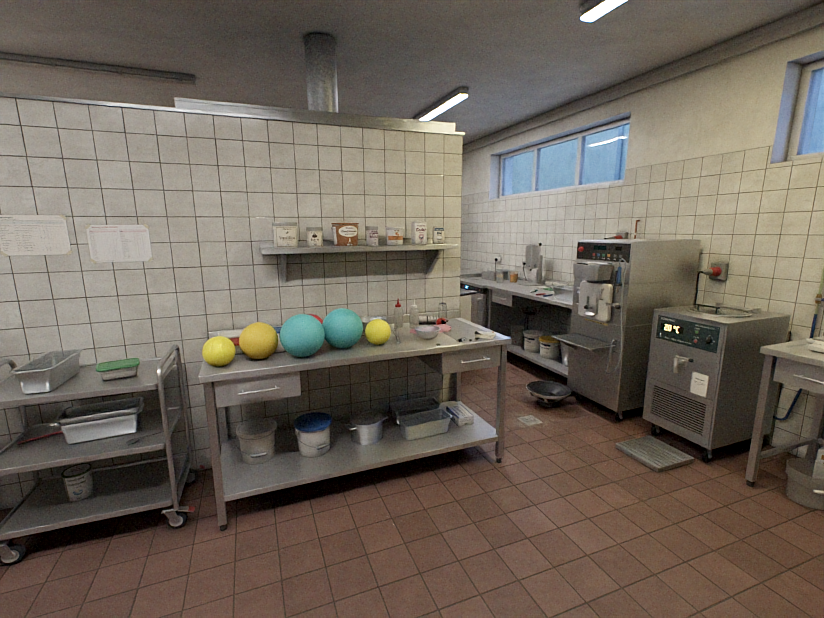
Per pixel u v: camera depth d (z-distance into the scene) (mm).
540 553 2042
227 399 2099
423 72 3621
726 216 3176
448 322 3092
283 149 2605
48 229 2257
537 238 5231
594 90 4155
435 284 3154
